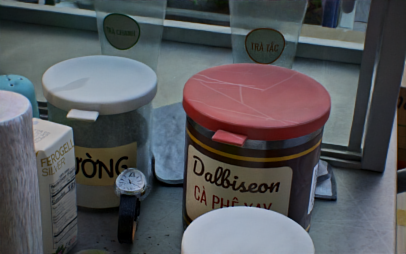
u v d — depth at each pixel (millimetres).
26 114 450
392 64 653
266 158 533
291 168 544
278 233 471
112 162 604
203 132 544
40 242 500
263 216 484
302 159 547
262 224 478
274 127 519
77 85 601
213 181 554
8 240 475
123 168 611
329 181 679
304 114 537
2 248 477
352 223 630
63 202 545
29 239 485
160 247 590
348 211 645
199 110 536
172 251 586
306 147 544
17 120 443
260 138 522
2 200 461
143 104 594
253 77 593
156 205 640
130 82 610
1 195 458
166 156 684
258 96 563
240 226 475
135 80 614
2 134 440
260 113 539
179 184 666
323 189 668
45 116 759
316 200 658
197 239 459
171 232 607
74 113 572
